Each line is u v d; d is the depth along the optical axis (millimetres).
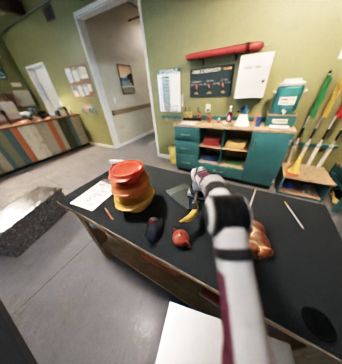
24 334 1004
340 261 554
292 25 1507
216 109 2285
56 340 969
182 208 845
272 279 518
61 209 1941
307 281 506
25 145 3256
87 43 2842
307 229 678
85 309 1098
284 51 1627
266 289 494
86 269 1346
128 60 3769
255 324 170
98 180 1171
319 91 1659
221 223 210
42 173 3068
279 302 464
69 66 3286
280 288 494
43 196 1783
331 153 1895
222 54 1788
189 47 2030
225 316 189
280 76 1747
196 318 479
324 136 1781
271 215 761
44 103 4633
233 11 1653
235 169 2188
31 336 993
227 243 203
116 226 764
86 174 2908
